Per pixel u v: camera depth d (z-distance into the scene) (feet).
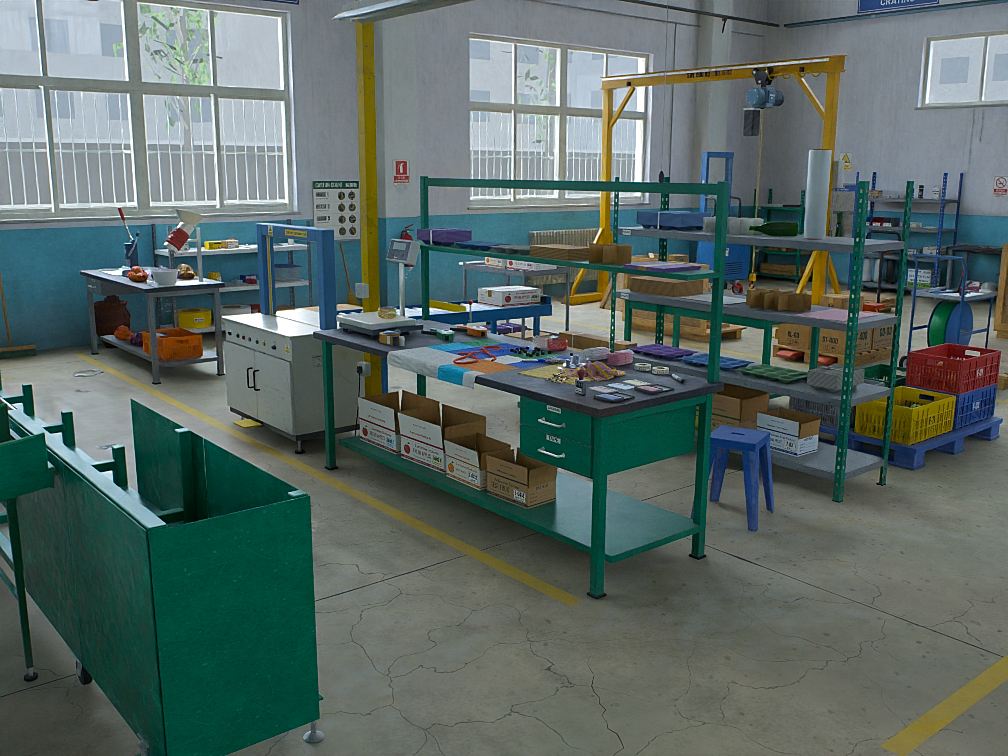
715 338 14.193
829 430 20.656
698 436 14.505
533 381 14.335
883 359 30.608
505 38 41.687
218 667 8.868
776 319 17.934
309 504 9.198
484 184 17.944
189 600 8.568
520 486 15.431
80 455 14.961
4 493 9.977
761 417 18.921
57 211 31.364
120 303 31.410
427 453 17.447
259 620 9.062
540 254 16.015
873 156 48.550
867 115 48.498
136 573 8.627
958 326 27.360
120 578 9.048
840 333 29.268
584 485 16.558
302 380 19.769
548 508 15.424
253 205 35.684
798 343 30.423
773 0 51.756
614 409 12.879
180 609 8.527
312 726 10.060
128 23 31.706
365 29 18.521
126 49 31.817
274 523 8.990
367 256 19.436
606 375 14.486
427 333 18.133
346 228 37.847
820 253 34.939
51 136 30.857
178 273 28.262
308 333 19.734
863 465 17.871
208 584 8.661
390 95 37.123
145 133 32.683
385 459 17.982
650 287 20.622
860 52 48.323
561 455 13.505
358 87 18.862
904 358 28.703
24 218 30.728
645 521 14.876
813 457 18.357
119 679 9.570
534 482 15.389
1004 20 42.804
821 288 35.242
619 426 13.388
